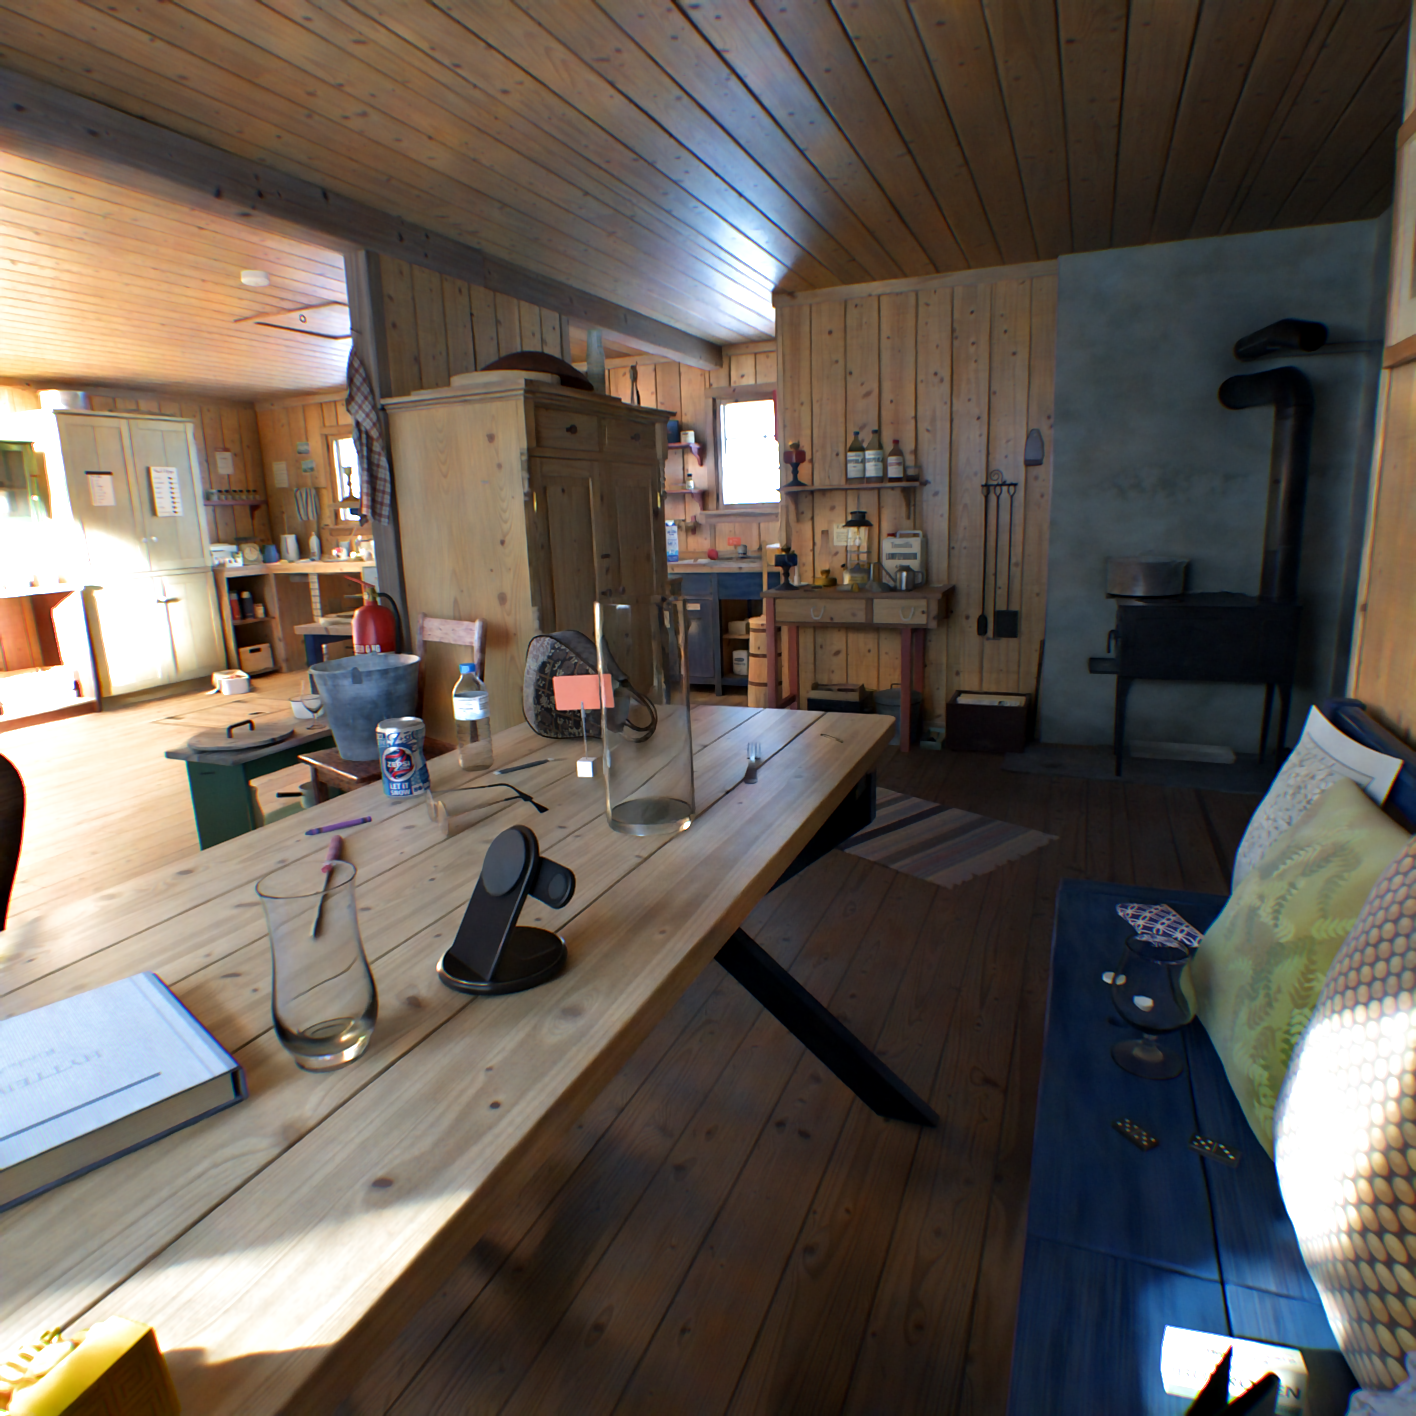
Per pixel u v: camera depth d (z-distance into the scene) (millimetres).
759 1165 1592
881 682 4638
